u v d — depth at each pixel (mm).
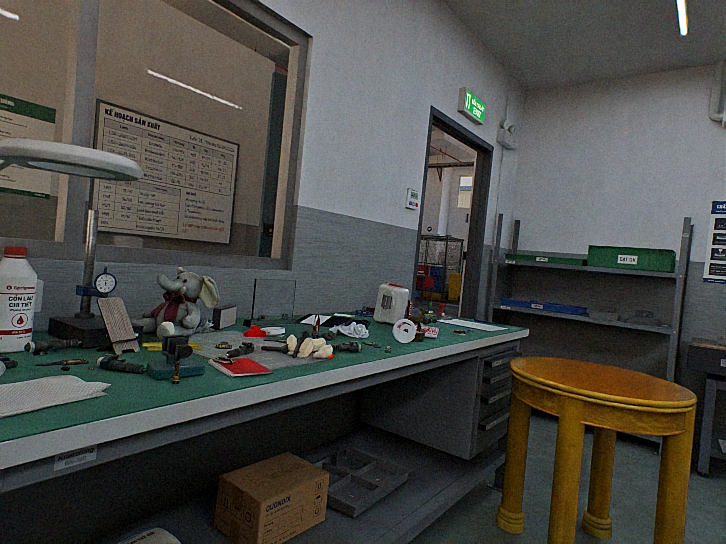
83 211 1457
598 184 3977
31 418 735
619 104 3916
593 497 2180
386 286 2153
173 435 896
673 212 3666
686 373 3579
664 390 1825
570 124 4128
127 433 791
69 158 773
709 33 3159
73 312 1432
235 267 1930
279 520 1525
